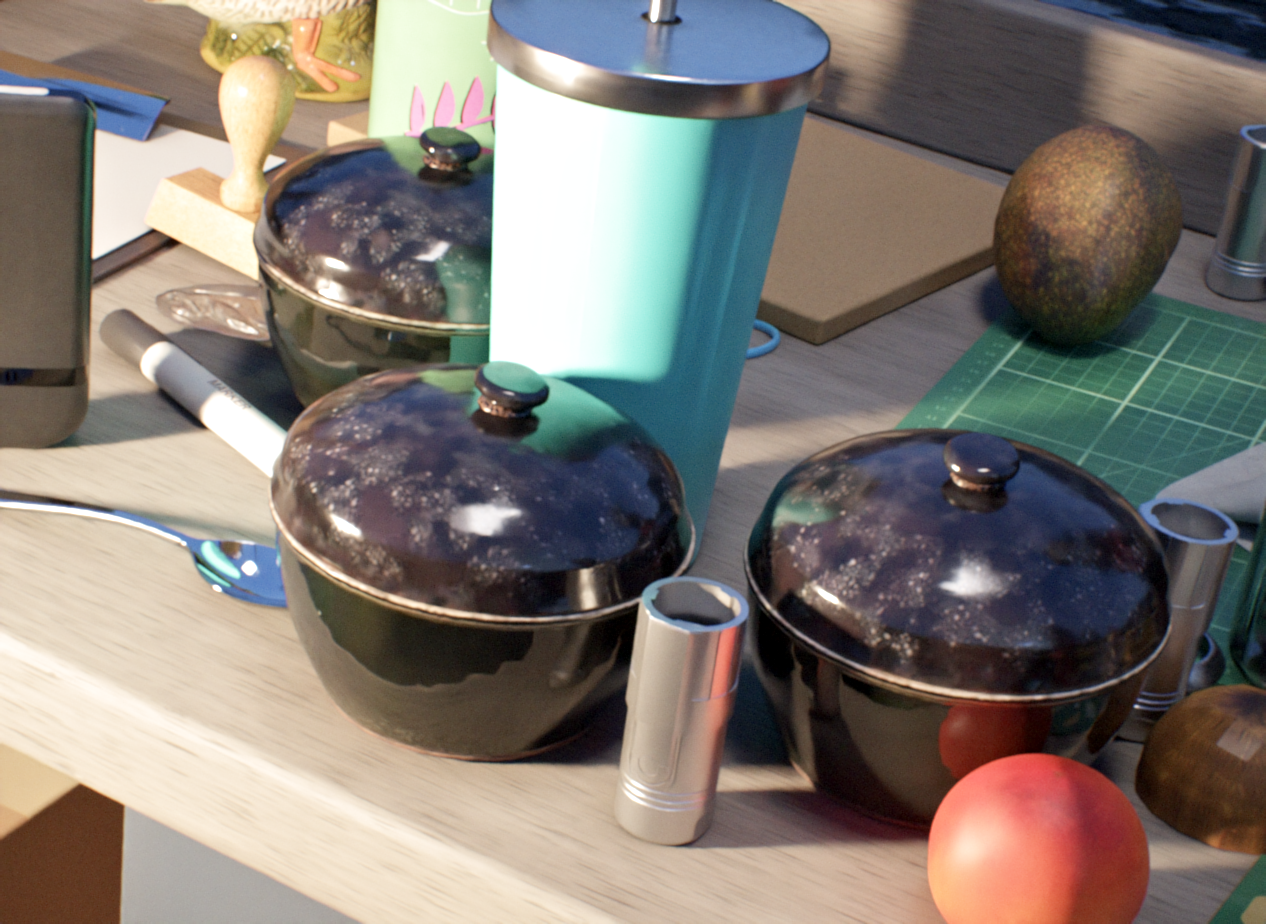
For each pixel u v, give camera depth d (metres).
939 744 0.698
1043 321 1.022
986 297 1.082
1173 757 0.745
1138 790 0.760
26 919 1.283
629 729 0.702
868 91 1.239
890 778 0.712
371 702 0.723
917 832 0.730
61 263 0.829
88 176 0.816
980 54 1.202
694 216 0.759
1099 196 1.017
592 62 0.735
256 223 0.893
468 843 0.701
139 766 0.751
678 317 0.777
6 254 0.824
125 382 0.921
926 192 1.149
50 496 0.843
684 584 0.699
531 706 0.715
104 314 0.969
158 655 0.766
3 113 0.799
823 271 1.055
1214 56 1.151
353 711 0.736
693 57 0.747
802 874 0.706
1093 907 0.660
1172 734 0.749
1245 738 0.738
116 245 1.015
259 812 0.731
